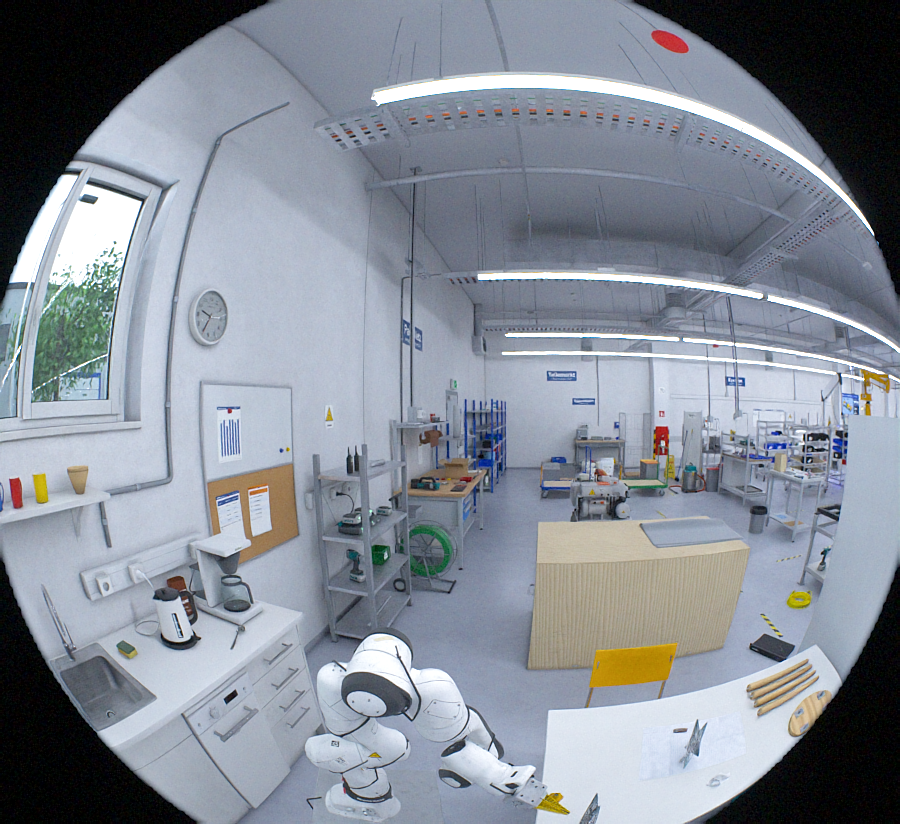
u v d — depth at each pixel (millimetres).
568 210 4842
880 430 746
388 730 730
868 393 5272
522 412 12397
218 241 1770
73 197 637
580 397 12018
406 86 1233
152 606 1305
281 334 2527
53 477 825
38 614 487
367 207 3732
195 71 880
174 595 1152
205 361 1820
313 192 2678
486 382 12568
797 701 599
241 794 805
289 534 2596
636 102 1193
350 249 3457
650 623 2311
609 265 5143
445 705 610
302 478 2829
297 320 2711
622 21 1004
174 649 1074
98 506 1085
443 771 656
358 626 2958
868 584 623
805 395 10091
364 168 3535
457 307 8436
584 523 3281
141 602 1238
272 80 1674
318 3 898
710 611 2209
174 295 1513
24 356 657
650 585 2308
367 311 3938
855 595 728
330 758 630
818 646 917
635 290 8359
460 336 8752
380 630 720
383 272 4305
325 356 3153
